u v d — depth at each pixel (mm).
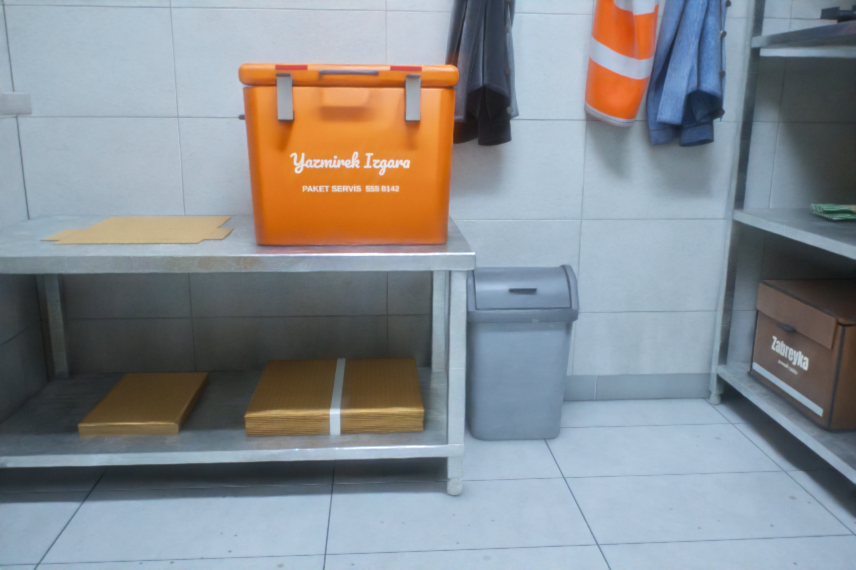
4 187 2034
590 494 1856
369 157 1685
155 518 1732
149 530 1684
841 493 1869
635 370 2431
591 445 2123
